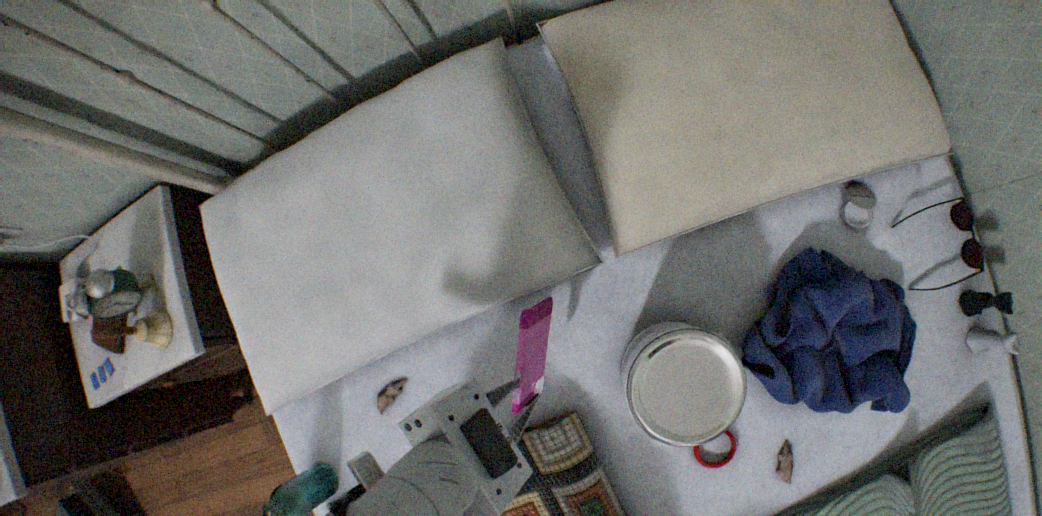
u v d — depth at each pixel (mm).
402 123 620
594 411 732
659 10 633
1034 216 665
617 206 656
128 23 394
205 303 785
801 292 661
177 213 764
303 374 632
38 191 523
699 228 743
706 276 740
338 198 609
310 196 609
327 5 573
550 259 647
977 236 750
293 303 609
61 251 713
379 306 618
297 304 608
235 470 1346
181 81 545
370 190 611
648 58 618
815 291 651
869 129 626
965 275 739
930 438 723
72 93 420
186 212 792
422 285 612
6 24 241
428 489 348
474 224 615
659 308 739
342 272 614
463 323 738
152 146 634
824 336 666
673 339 574
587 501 673
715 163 621
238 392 1355
